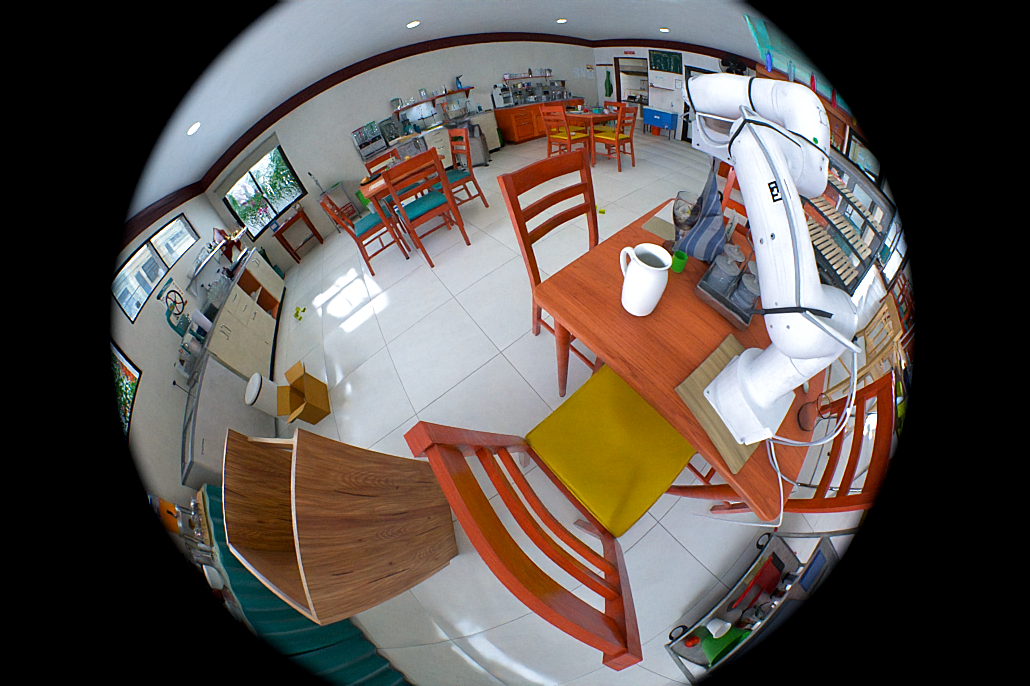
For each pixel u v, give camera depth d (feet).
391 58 5.967
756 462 0.750
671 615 1.118
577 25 6.015
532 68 10.220
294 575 0.720
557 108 6.583
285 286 8.860
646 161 8.884
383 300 5.949
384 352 4.902
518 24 5.944
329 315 6.219
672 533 2.076
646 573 1.803
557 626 0.335
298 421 4.213
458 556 2.452
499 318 4.829
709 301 1.369
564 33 7.802
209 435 1.733
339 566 0.844
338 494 1.277
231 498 0.856
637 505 1.504
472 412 3.814
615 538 1.374
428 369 4.447
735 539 1.562
